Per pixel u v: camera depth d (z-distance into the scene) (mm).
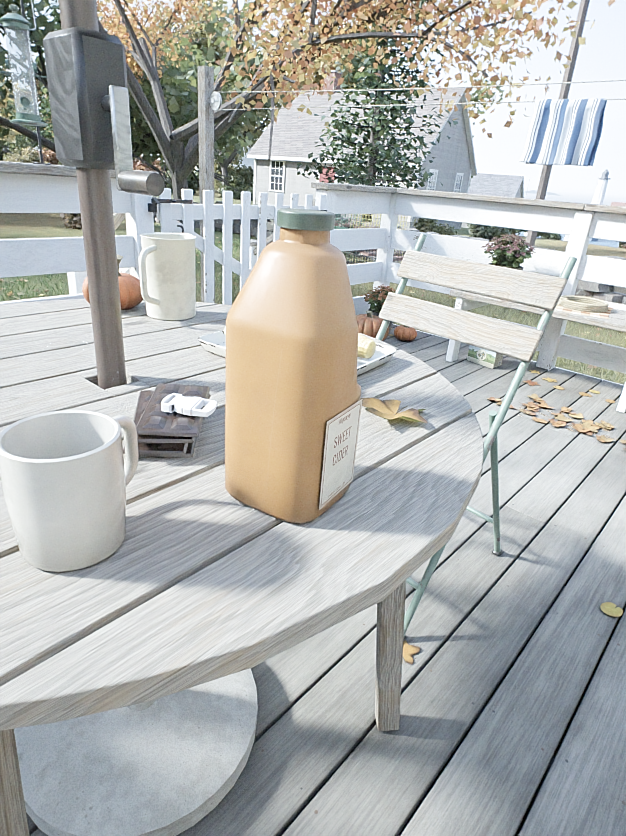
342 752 1003
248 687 1050
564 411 2645
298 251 386
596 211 2920
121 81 569
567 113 2757
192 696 1009
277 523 462
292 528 449
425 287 3738
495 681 1173
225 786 900
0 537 412
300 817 897
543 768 1003
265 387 413
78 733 930
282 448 424
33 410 621
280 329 389
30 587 366
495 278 1250
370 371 833
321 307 385
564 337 3206
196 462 538
